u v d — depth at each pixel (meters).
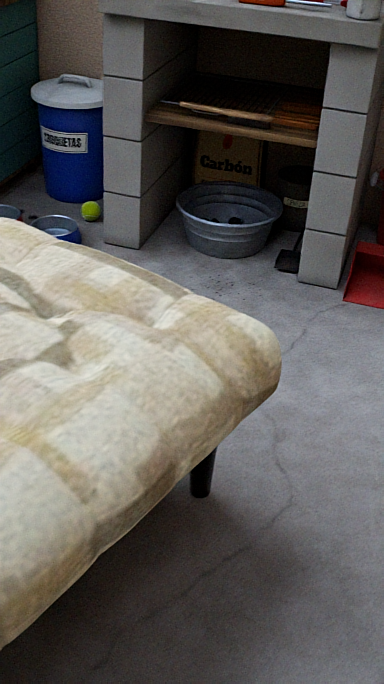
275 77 2.594
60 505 1.046
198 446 1.240
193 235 2.484
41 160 3.034
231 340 1.354
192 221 2.449
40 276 1.457
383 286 2.385
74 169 2.685
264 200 2.601
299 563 1.503
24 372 1.207
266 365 1.377
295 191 2.589
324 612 1.413
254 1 2.007
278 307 2.263
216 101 2.400
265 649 1.345
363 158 2.244
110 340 1.291
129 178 2.378
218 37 2.584
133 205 2.419
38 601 0.997
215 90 2.468
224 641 1.354
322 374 2.007
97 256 1.522
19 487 1.031
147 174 2.416
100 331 1.308
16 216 2.585
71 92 2.578
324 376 2.001
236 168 2.671
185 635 1.360
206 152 2.675
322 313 2.248
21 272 1.479
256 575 1.474
